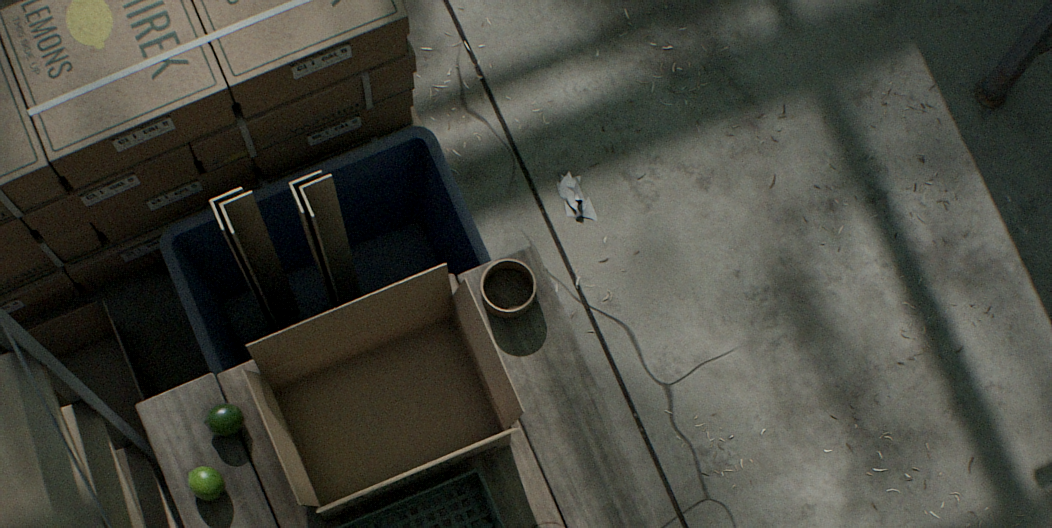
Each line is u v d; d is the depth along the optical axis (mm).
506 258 2790
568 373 2769
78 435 2577
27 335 2181
